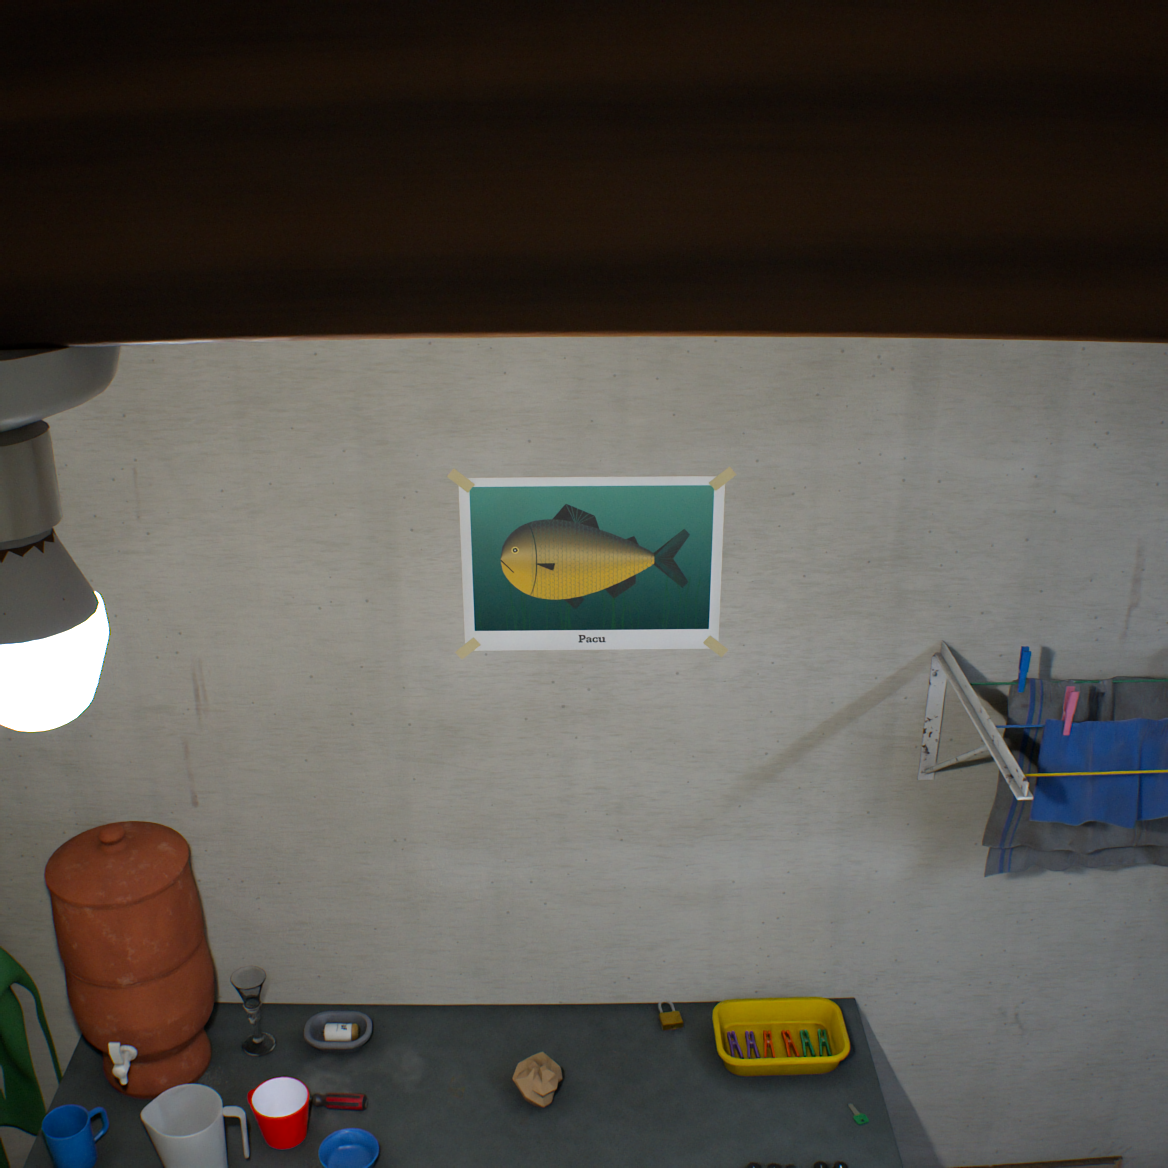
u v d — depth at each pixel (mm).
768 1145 2147
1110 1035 2555
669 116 395
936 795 2314
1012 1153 2683
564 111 394
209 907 2386
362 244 409
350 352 1981
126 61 384
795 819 2327
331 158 398
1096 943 2458
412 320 419
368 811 2306
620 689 2218
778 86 391
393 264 412
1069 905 2419
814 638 2186
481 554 2116
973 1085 2598
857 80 391
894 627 2180
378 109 392
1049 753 1944
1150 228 409
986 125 396
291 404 2012
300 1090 2171
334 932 2412
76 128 392
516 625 2167
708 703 2231
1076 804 1973
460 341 1978
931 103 394
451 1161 2116
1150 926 2446
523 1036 2398
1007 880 2392
